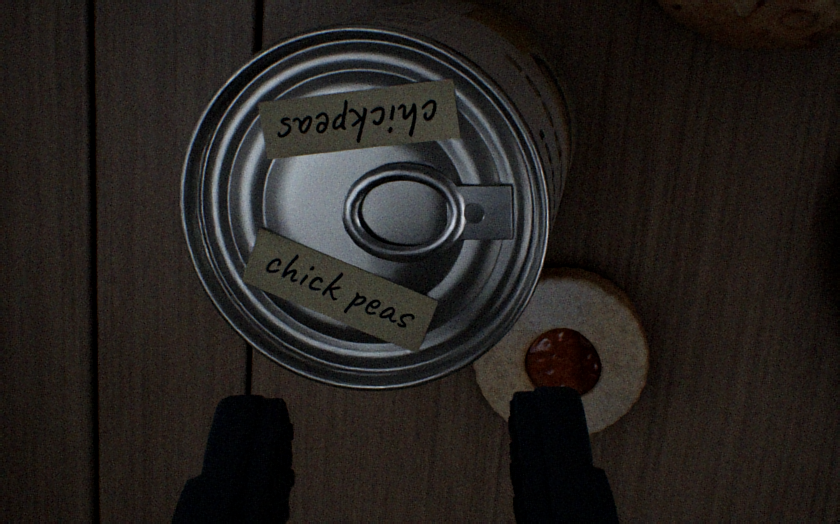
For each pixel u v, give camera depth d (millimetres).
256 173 240
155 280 368
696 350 344
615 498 361
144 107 353
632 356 330
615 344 329
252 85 235
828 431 343
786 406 343
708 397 347
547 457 171
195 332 371
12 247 374
